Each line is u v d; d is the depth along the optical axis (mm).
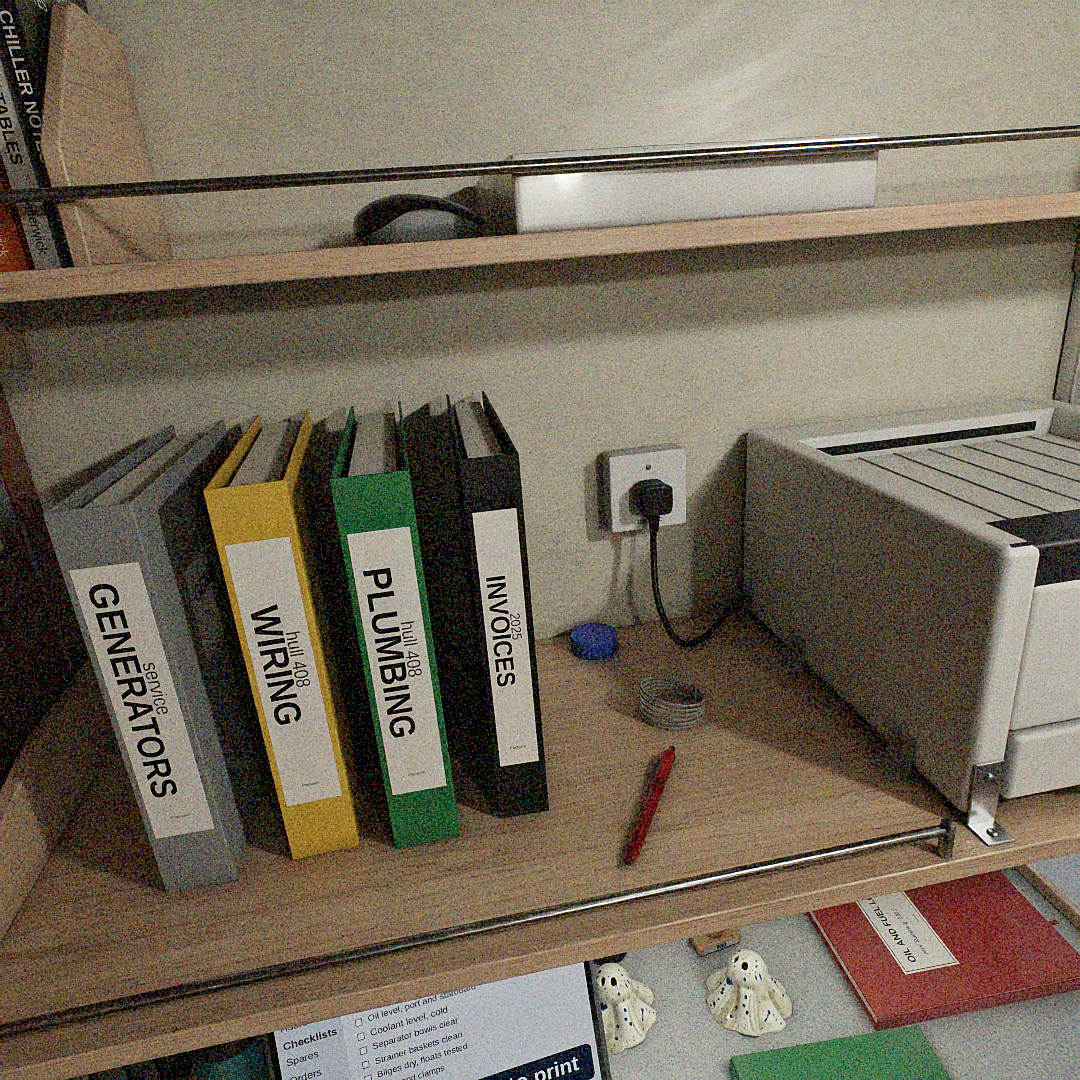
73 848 603
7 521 640
